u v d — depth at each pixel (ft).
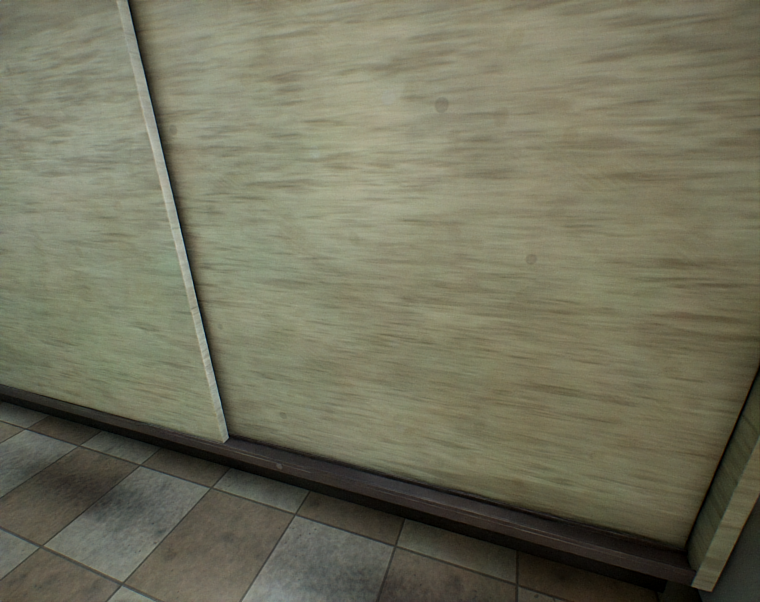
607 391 1.103
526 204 0.990
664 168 0.865
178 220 1.367
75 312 1.720
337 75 1.027
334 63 1.018
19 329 1.937
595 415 1.143
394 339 1.281
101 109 1.249
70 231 1.525
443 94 0.959
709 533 1.094
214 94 1.167
